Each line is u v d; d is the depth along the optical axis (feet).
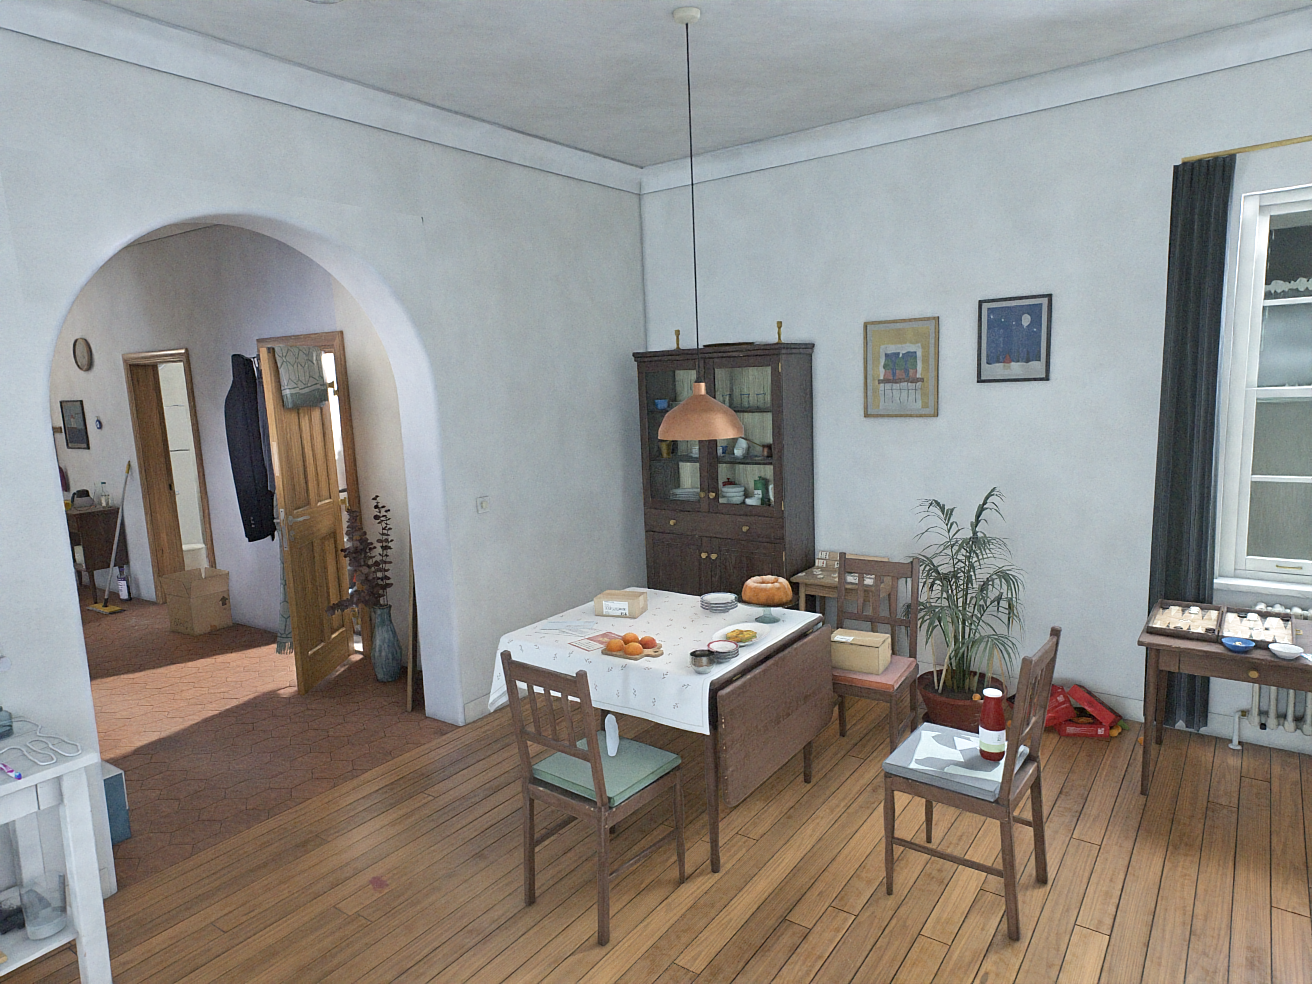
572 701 15.382
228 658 18.834
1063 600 14.062
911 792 9.114
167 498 23.908
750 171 16.219
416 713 15.176
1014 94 13.268
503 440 14.960
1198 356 12.219
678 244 17.453
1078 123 12.976
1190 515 12.560
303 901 9.858
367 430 17.337
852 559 13.042
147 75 10.091
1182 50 11.953
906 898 9.401
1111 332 13.099
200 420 21.285
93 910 8.447
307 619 16.333
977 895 9.420
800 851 10.358
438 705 14.791
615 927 9.106
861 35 10.976
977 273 14.106
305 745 14.071
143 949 9.216
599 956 8.676
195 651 19.467
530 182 15.197
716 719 9.700
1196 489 12.336
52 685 9.606
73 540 25.132
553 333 15.874
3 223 9.053
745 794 9.845
